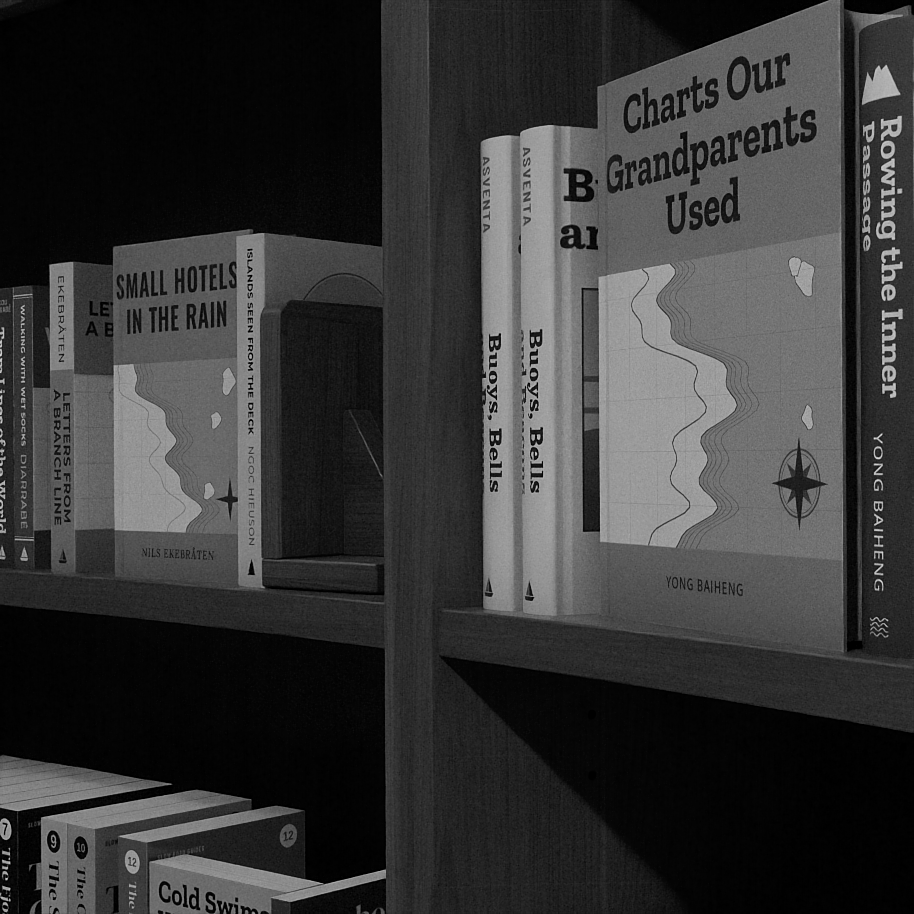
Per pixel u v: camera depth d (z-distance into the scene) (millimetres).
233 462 1132
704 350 802
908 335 688
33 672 1758
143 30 1643
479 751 944
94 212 1691
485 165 927
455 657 922
